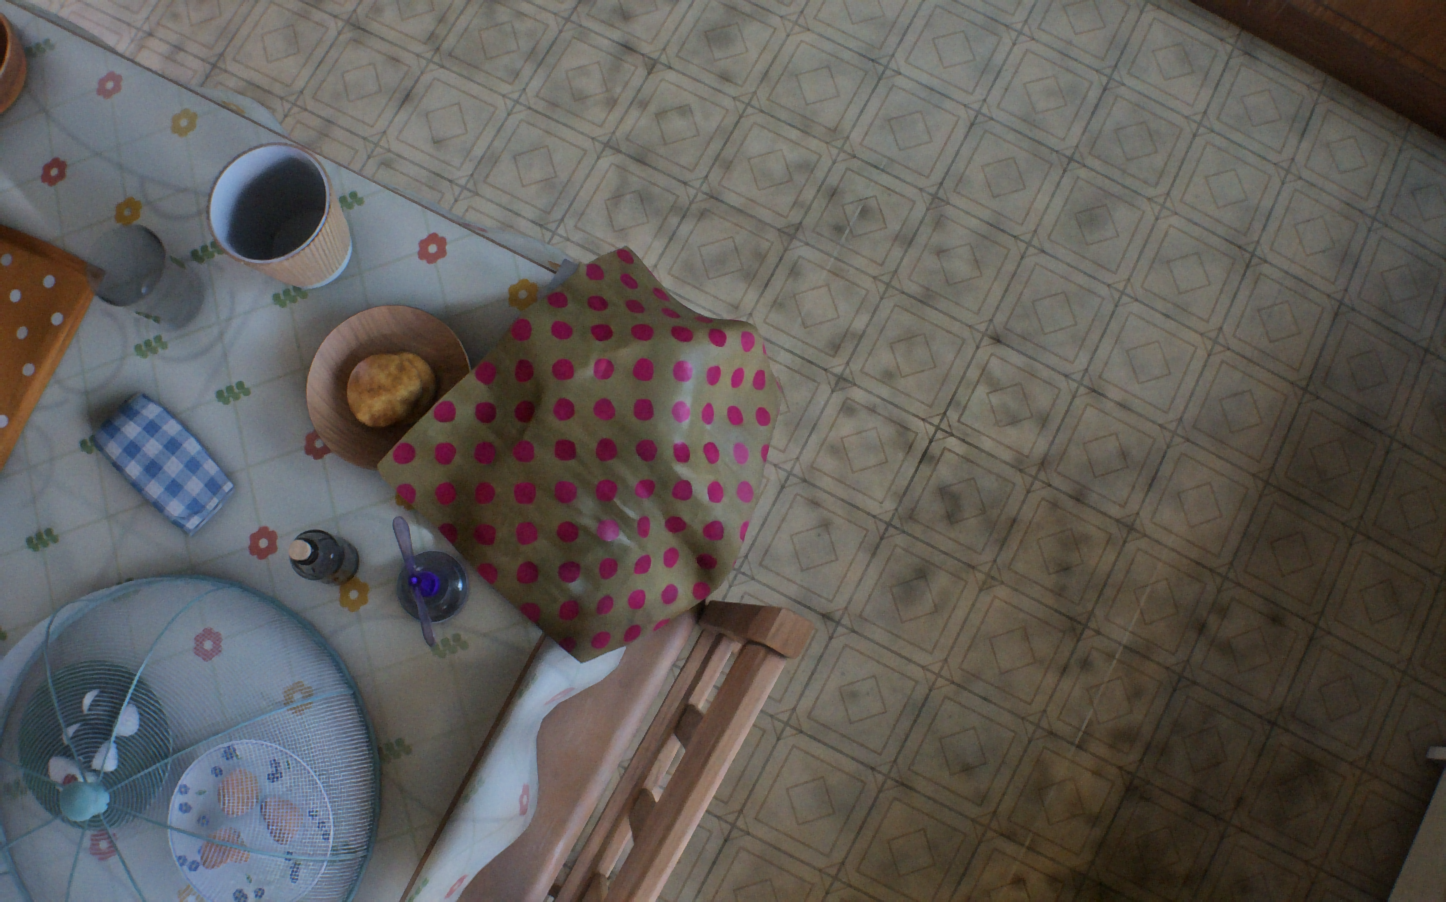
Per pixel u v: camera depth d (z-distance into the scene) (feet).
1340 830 5.542
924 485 5.781
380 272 3.532
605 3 6.157
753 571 5.706
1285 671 5.661
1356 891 5.495
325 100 6.055
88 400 3.460
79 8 6.135
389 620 3.372
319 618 3.370
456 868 3.511
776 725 5.595
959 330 5.903
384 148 6.016
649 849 2.913
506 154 6.017
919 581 5.709
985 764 5.578
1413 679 5.660
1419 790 5.575
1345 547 5.760
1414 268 5.996
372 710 3.332
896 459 5.799
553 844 4.136
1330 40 5.837
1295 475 5.813
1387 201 6.053
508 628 3.374
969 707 5.619
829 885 5.482
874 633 5.668
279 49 6.100
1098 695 5.635
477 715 3.334
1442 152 6.105
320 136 6.024
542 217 5.966
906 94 6.097
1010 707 5.621
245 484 3.427
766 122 6.061
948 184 6.022
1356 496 5.801
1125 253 5.980
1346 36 5.747
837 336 5.890
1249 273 5.975
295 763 3.251
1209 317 5.934
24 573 3.375
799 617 2.935
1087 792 5.562
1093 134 6.079
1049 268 5.961
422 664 3.354
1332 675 5.660
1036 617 5.689
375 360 3.427
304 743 3.009
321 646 3.333
